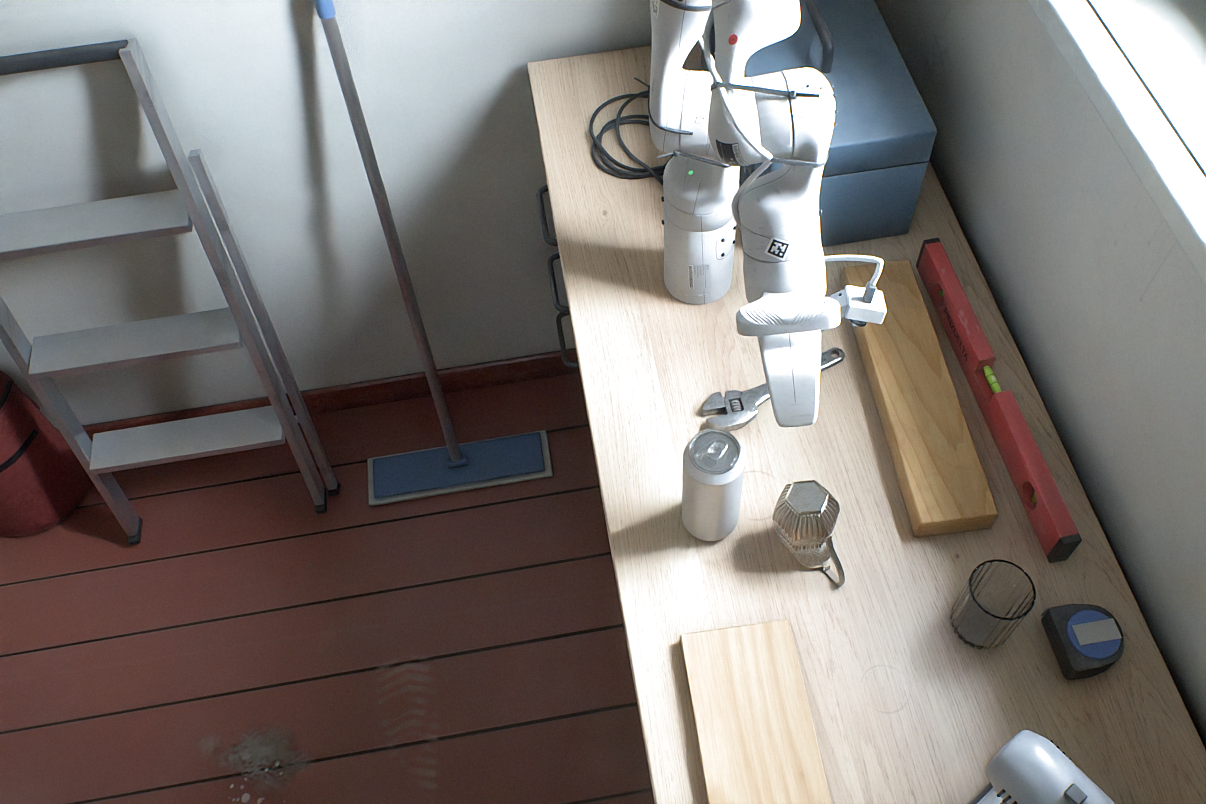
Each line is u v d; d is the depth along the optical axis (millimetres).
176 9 1496
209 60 1575
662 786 1028
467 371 2335
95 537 2223
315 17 1544
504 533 2188
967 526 1153
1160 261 999
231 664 2054
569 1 1593
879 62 1329
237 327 1859
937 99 1467
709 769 1018
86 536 2225
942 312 1317
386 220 1765
